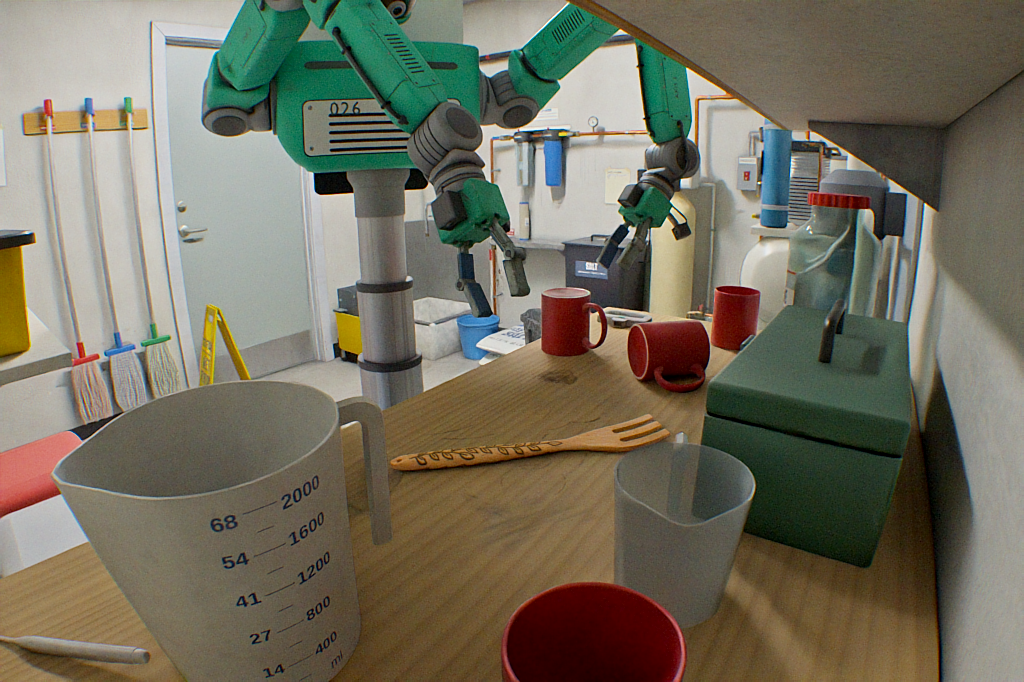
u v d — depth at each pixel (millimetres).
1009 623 186
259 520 229
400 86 611
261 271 3151
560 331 862
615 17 281
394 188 1048
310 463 251
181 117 2561
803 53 328
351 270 3644
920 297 760
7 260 489
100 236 2208
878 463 340
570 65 1007
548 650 255
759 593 350
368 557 404
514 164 3559
